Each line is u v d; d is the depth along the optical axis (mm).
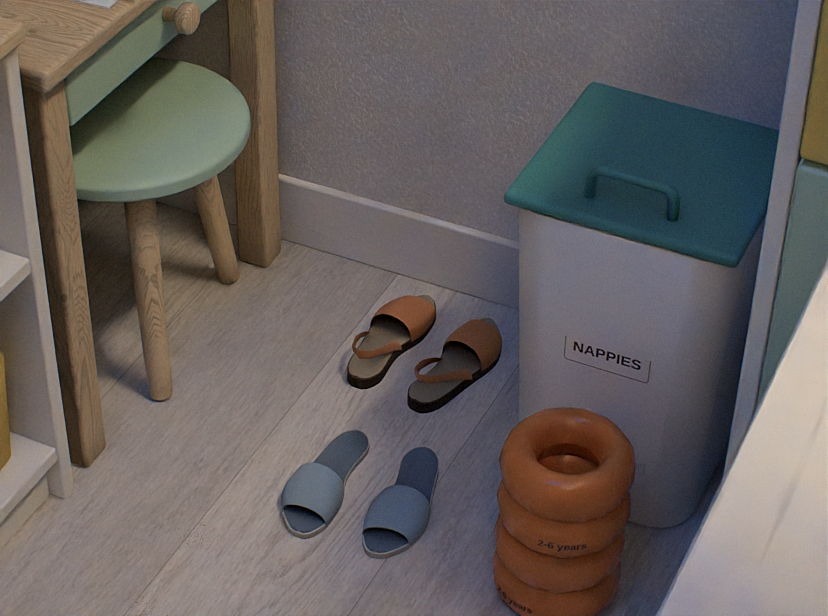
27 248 1703
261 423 2004
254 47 2030
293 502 1878
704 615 765
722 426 1892
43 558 1838
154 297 1962
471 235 2131
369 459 1962
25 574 1820
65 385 1874
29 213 1682
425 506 1874
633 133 1780
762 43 1836
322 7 2052
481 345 2061
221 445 1975
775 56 1838
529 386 1841
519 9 1941
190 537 1866
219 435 1987
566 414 1731
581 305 1741
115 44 1750
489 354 2064
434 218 2153
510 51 1976
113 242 2258
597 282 1715
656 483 1840
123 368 2072
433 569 1837
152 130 1934
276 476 1939
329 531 1877
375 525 1854
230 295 2179
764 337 1478
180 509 1897
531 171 1726
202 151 1904
